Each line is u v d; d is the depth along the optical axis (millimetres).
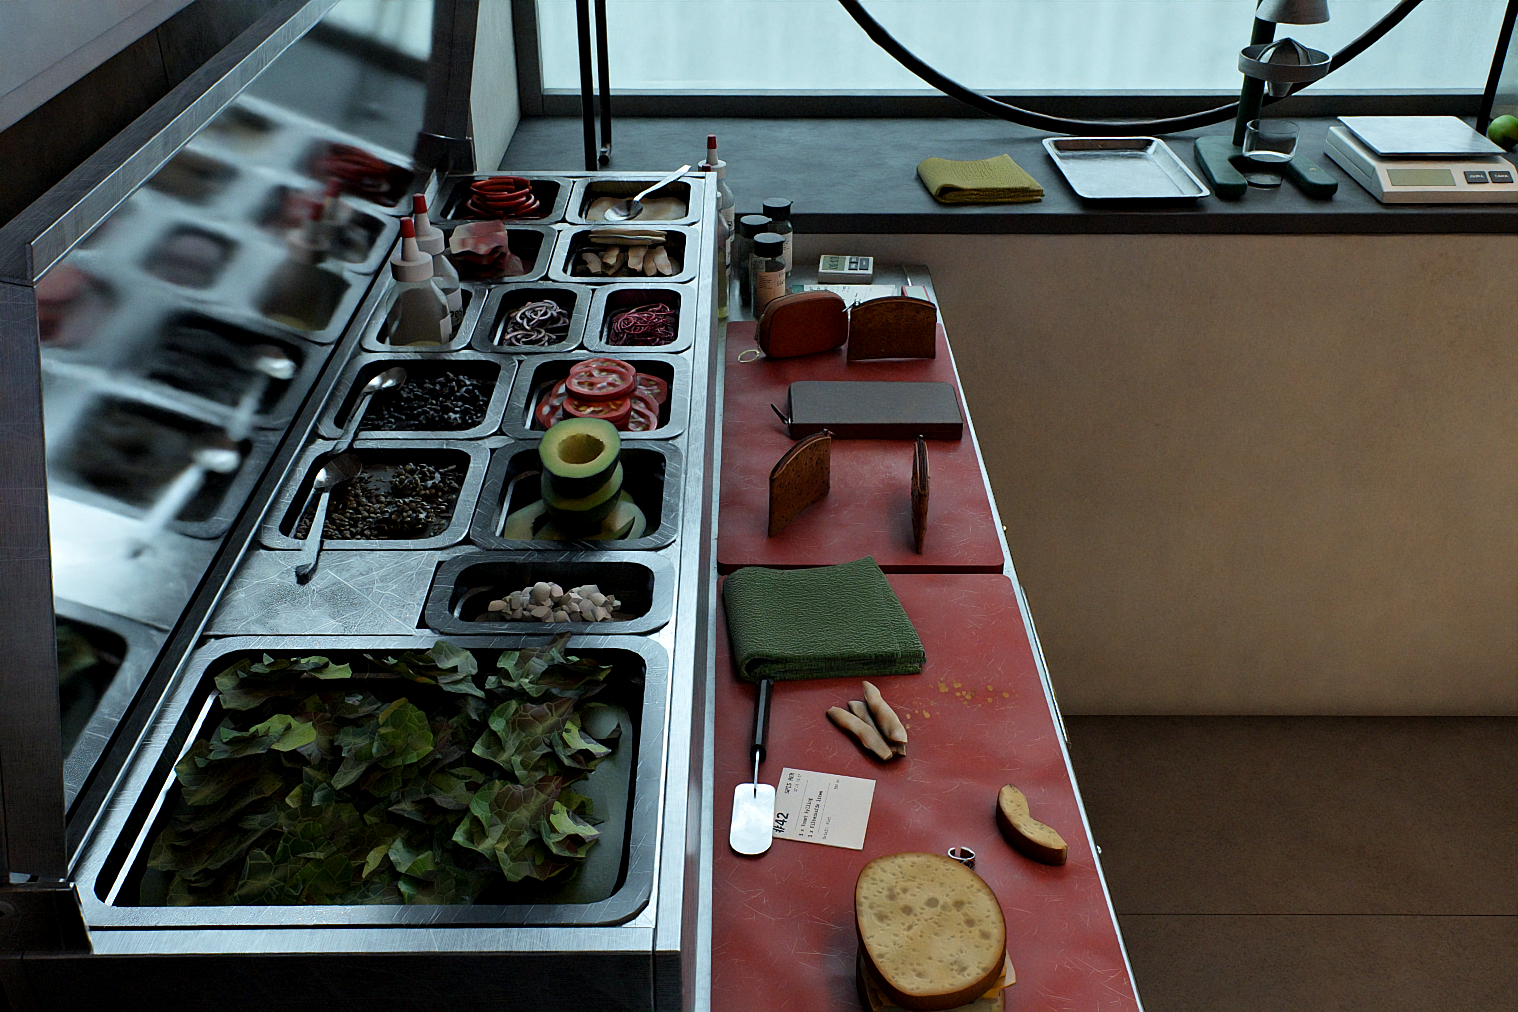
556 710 914
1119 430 2371
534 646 1007
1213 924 2244
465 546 1121
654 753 912
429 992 789
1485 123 2399
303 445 1257
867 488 1594
